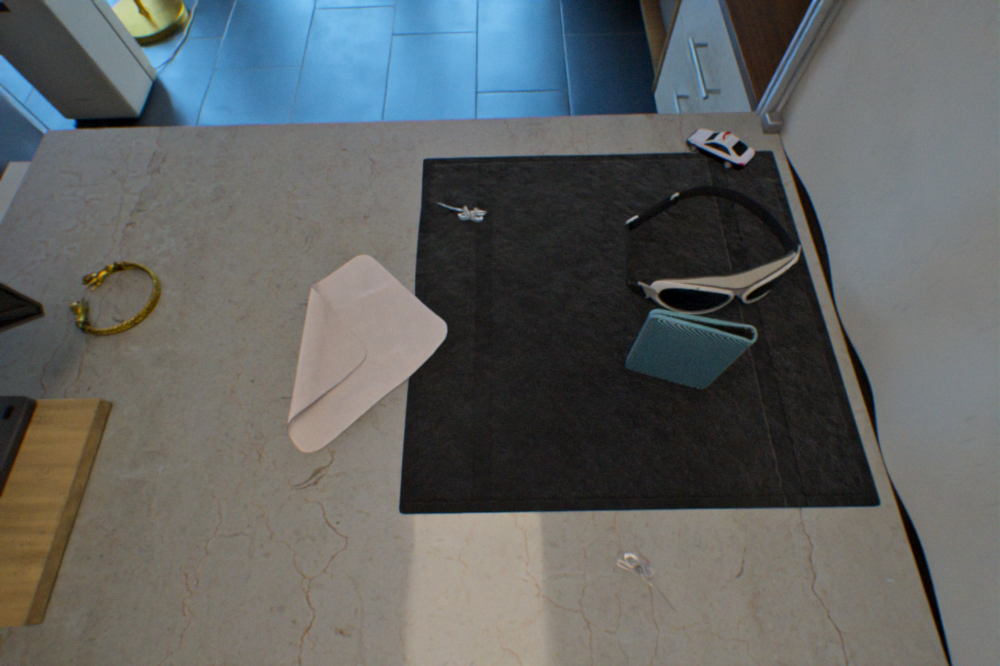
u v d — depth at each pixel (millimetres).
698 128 622
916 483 419
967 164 370
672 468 449
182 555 430
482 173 594
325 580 420
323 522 439
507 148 615
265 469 459
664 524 434
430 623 406
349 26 1856
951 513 391
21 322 422
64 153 625
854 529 429
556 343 501
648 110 1651
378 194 589
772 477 444
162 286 542
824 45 526
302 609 412
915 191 421
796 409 469
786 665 390
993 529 358
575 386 482
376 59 1778
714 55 1124
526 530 434
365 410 477
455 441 462
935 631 397
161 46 1830
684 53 1313
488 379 487
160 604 415
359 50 1800
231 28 1864
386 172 603
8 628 410
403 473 451
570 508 436
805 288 522
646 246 547
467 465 453
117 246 565
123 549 433
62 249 565
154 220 579
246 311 528
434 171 596
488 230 560
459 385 485
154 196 594
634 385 482
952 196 380
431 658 396
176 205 588
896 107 444
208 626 408
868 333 476
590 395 478
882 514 434
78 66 1490
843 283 508
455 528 435
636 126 626
